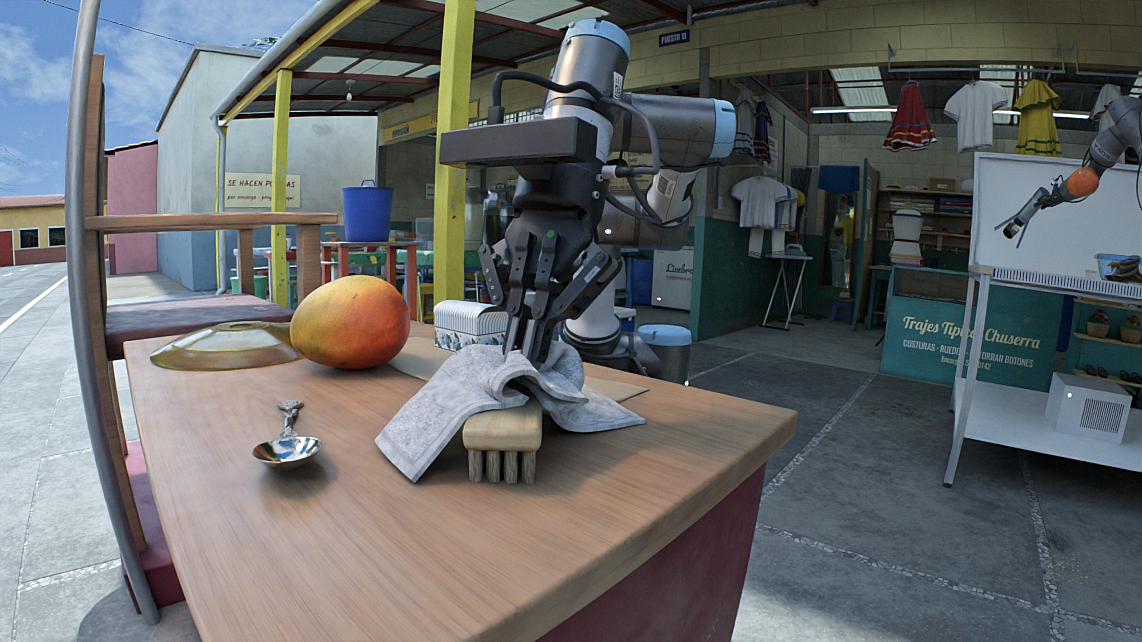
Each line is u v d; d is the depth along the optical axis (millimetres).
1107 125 2169
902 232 4546
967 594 1118
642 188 7558
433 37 4648
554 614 235
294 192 8627
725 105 488
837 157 6428
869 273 6158
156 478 286
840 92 8070
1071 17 2287
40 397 2156
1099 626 862
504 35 4843
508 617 210
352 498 301
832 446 2254
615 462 380
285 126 4353
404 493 315
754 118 5136
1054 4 2344
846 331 5701
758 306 5821
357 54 4857
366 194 2445
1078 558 1162
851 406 2861
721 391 3147
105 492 674
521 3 3931
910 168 5794
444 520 287
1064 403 1672
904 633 1017
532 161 353
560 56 421
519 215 427
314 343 548
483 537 272
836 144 6407
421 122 7252
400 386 545
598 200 404
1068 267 2194
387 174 8430
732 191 4821
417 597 216
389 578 228
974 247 2537
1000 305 3049
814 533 1521
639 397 543
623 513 305
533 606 222
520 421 340
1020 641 897
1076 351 2447
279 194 4446
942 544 1380
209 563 213
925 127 2889
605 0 3855
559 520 295
